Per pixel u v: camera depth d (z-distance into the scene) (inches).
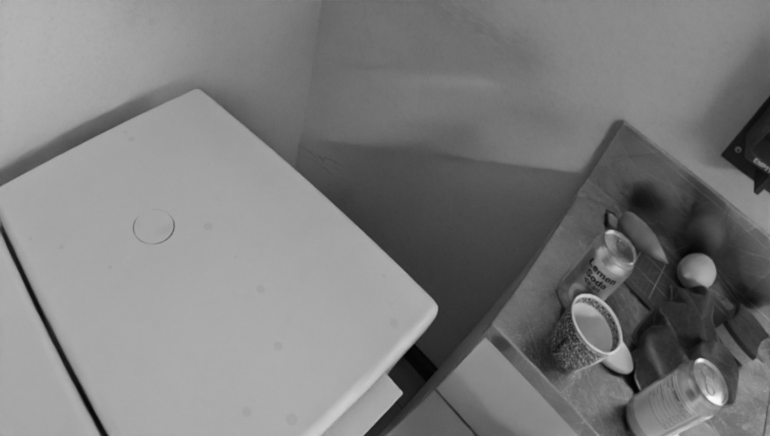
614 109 23.00
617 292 20.40
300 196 26.70
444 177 39.80
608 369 17.79
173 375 20.51
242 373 20.33
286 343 21.06
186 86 40.56
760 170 15.01
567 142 27.23
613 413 16.39
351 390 19.36
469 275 41.37
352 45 43.06
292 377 19.99
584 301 18.08
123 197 27.55
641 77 20.51
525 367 19.21
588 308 18.15
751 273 16.91
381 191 48.53
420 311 21.37
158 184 28.03
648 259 21.31
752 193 16.18
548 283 21.43
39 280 24.23
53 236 26.05
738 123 15.92
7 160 34.08
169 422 19.16
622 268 16.47
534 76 27.70
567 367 18.04
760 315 16.80
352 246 24.21
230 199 26.90
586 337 18.50
